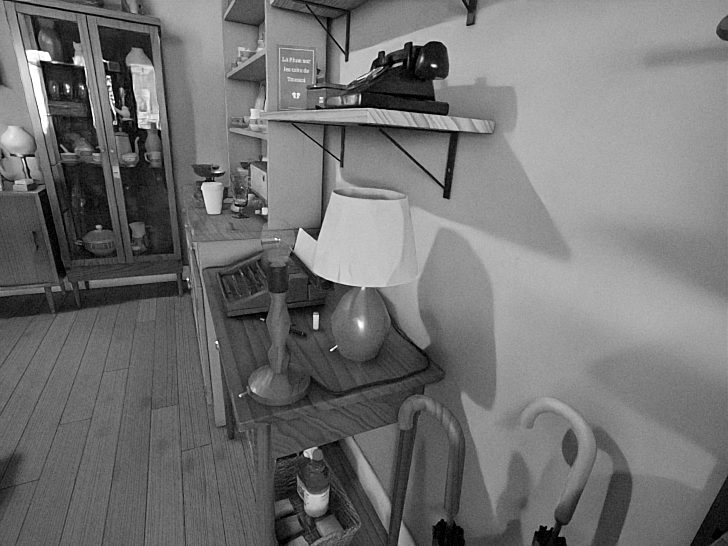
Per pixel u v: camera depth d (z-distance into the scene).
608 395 0.552
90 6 2.037
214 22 2.623
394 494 1.019
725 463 0.436
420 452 1.046
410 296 1.017
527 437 0.697
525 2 0.614
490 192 0.724
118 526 1.215
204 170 1.993
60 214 2.297
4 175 2.418
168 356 2.102
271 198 1.410
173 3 2.493
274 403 0.721
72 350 2.086
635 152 0.489
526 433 0.699
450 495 0.561
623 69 0.493
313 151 1.418
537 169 0.625
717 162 0.417
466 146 0.770
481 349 0.788
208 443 1.556
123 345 2.168
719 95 0.410
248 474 1.432
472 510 0.864
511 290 0.700
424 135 0.892
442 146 0.838
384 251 0.741
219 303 1.109
